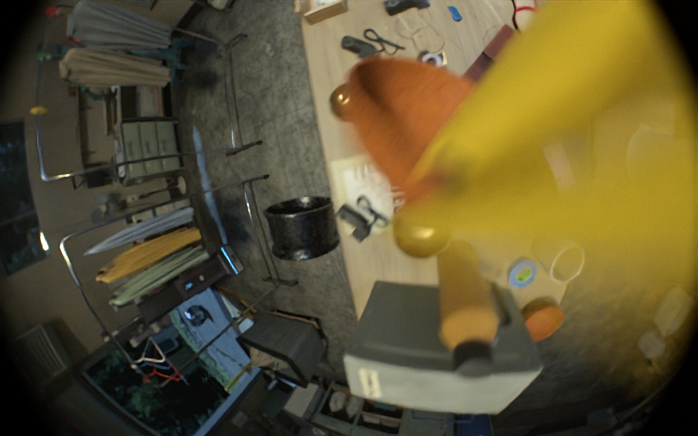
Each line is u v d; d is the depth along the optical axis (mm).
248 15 1266
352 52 332
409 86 110
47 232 711
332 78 365
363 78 86
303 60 1247
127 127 1429
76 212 1093
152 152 1784
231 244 2256
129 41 593
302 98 1347
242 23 1314
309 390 2278
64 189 941
